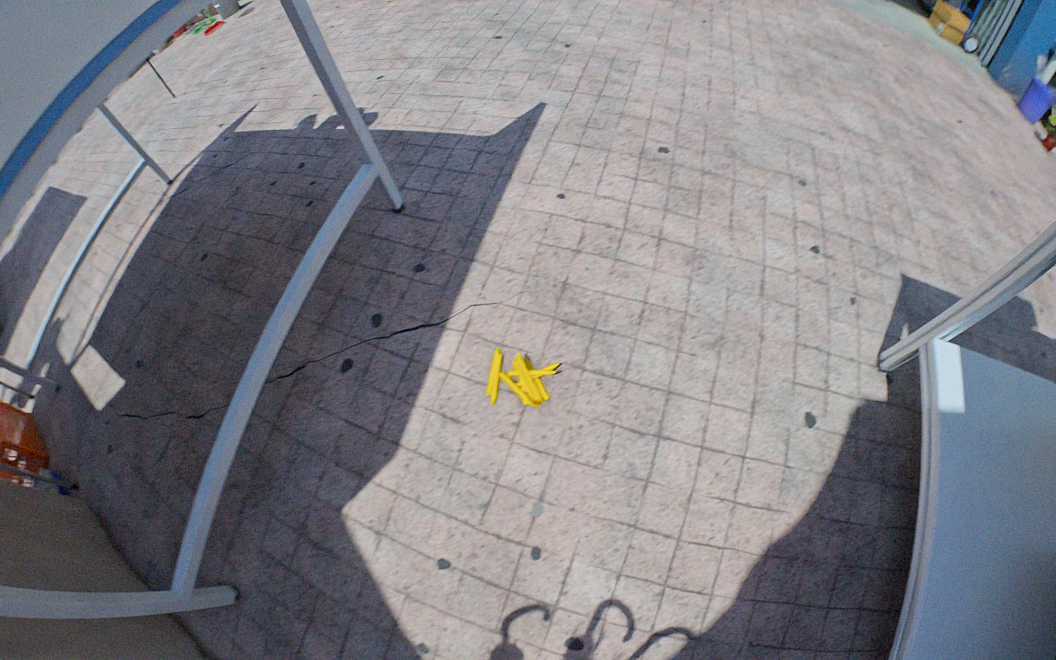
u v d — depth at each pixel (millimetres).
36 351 923
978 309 494
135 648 425
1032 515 383
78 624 341
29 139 216
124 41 301
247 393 740
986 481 461
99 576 538
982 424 516
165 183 1532
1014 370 544
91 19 232
